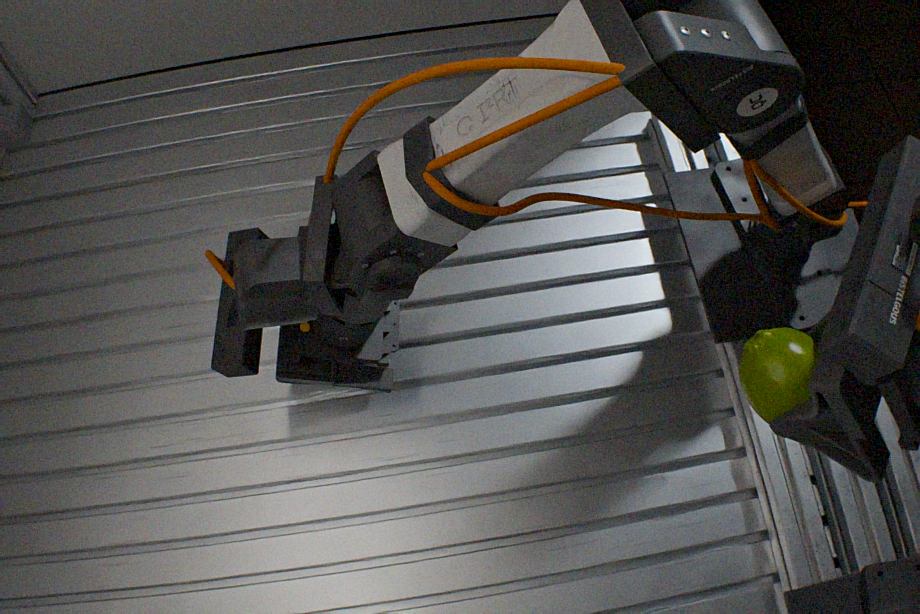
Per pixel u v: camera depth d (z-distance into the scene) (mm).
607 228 831
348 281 536
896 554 688
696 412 748
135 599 668
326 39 934
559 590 679
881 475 408
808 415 404
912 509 666
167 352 769
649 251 820
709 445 734
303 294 545
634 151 873
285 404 761
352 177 512
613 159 868
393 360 768
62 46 848
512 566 688
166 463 734
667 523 704
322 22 906
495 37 942
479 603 674
